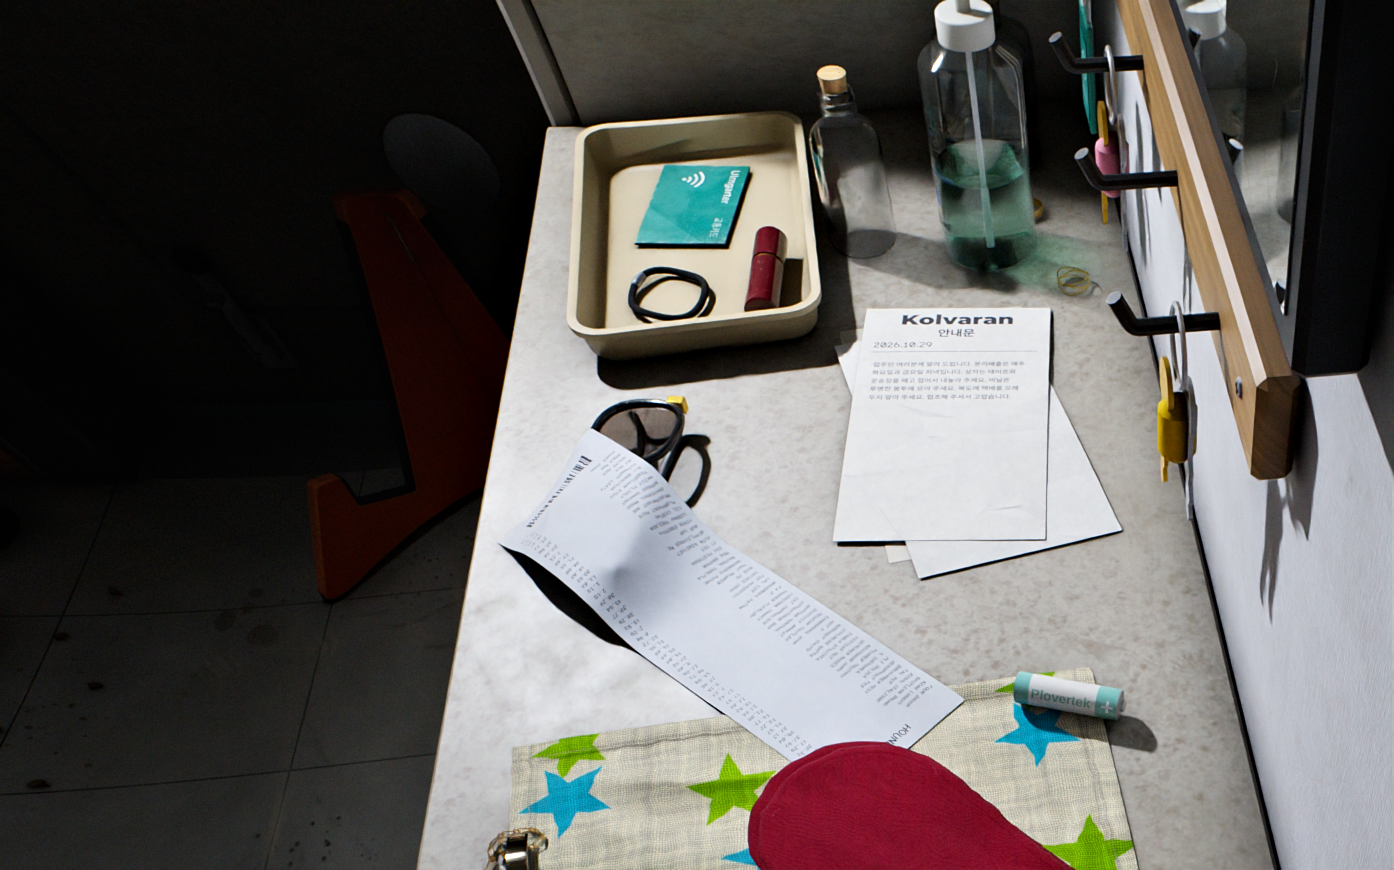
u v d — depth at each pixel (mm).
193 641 1766
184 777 1647
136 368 1946
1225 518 588
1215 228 443
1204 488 639
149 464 1936
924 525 660
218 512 1897
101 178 1760
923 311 753
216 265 1840
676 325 704
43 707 1697
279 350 1926
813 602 631
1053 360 737
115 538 1859
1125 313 439
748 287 733
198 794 1634
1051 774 581
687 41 824
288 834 1607
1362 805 403
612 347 710
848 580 641
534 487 669
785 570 643
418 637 1784
